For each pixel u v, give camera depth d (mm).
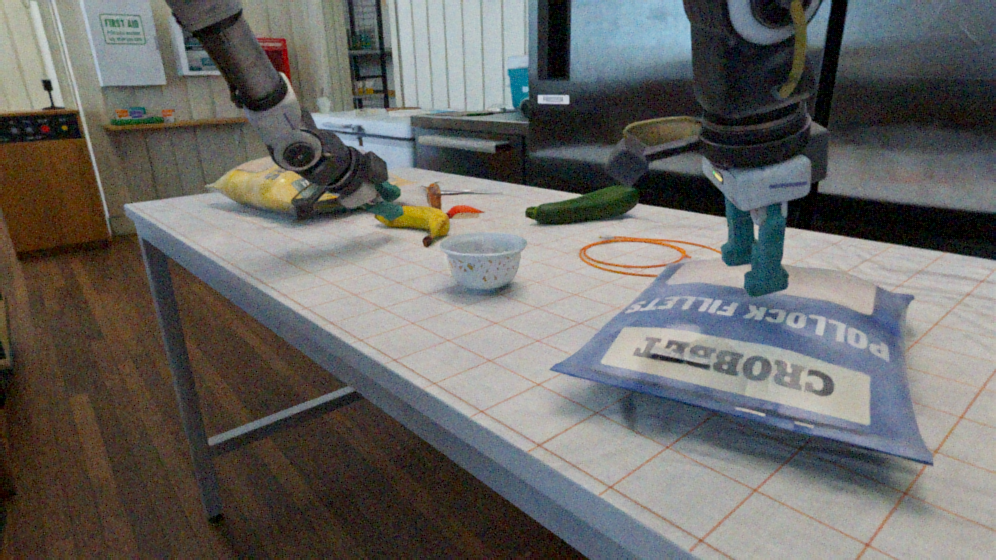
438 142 2261
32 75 5698
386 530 1474
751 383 389
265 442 1849
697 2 354
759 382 388
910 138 919
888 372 384
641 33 1245
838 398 367
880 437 342
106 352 2509
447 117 2228
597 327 577
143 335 2671
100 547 1444
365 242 905
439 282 717
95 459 1787
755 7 324
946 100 873
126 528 1503
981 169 861
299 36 4943
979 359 495
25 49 5619
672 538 313
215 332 2683
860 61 947
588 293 668
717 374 401
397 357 526
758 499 340
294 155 706
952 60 857
